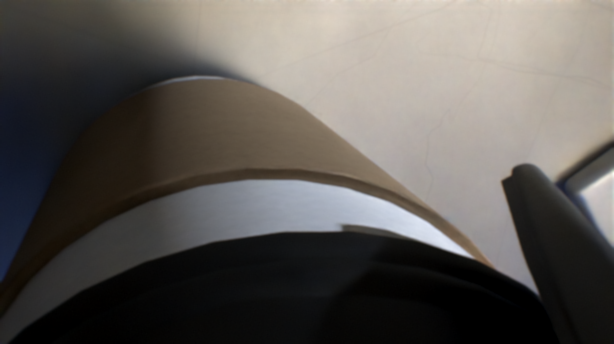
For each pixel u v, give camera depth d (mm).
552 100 180
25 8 156
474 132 180
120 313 71
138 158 106
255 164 96
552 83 179
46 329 73
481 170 182
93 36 160
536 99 180
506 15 173
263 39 166
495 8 172
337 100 172
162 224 86
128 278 73
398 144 177
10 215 168
